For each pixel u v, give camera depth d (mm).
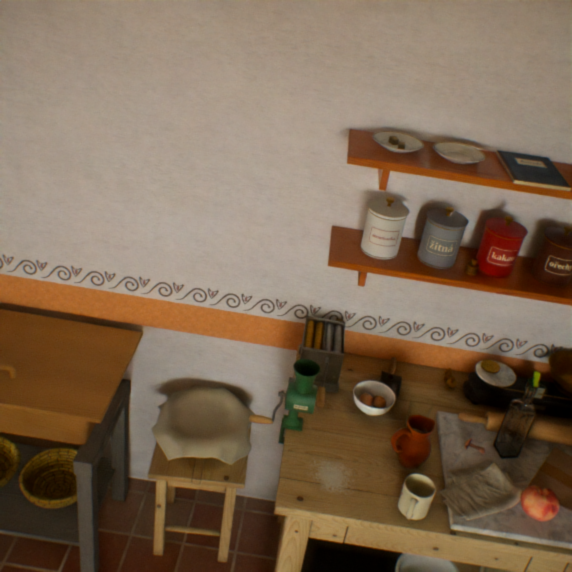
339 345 2125
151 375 2472
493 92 1842
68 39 1874
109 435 2216
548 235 1906
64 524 2327
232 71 1878
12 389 1991
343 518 1743
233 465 2296
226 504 2322
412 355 2317
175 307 2305
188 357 2413
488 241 1911
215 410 2338
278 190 2049
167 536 2549
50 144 2040
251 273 2209
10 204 2159
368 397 2063
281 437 2021
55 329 2252
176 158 2026
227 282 2235
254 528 2631
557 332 2218
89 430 2093
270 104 1916
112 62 1895
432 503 1819
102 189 2102
